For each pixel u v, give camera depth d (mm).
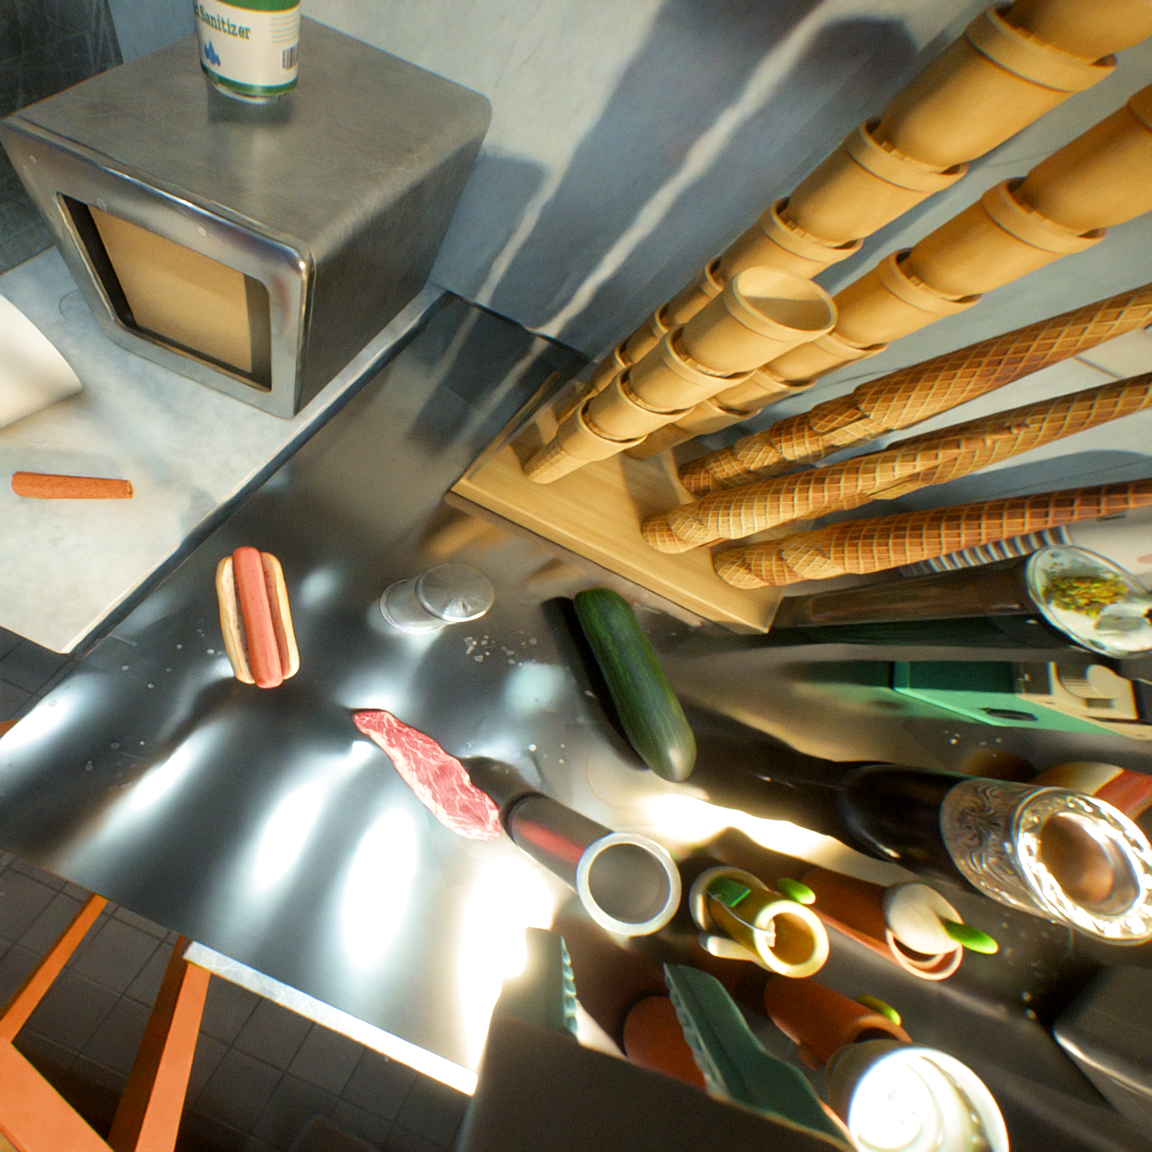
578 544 315
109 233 247
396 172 217
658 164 266
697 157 256
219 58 195
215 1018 905
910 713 326
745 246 197
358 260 232
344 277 232
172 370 328
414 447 338
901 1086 204
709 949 236
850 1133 179
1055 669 268
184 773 243
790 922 239
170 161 195
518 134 281
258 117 214
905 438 259
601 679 298
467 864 249
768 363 236
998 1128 192
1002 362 196
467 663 288
